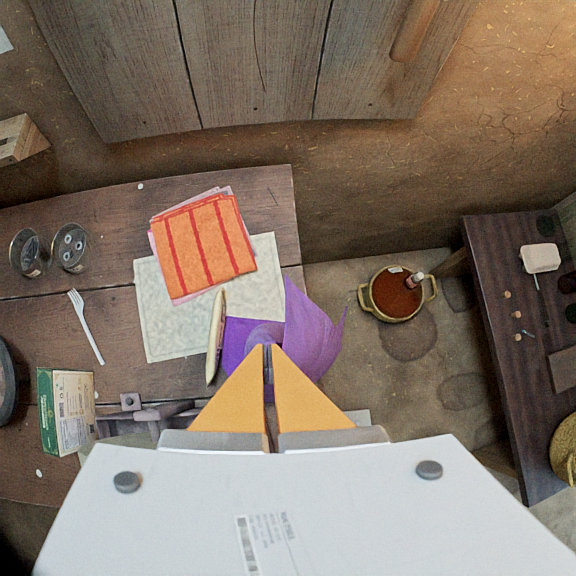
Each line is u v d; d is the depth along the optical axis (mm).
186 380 479
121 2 228
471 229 1190
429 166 854
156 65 333
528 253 1160
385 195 964
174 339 489
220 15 306
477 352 1551
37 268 396
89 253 458
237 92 436
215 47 347
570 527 1389
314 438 86
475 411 1460
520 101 651
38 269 400
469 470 71
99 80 307
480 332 1586
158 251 497
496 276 1164
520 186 1109
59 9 187
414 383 1422
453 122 688
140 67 323
